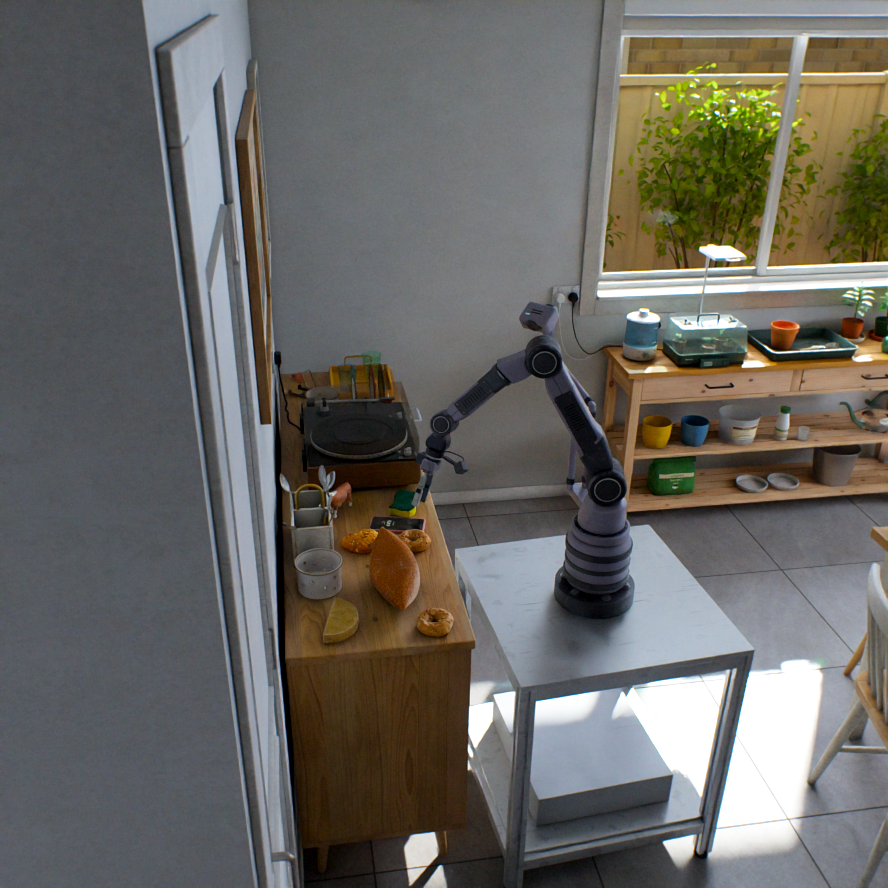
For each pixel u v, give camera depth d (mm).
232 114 1671
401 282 3745
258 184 2530
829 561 3860
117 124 639
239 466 1272
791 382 3873
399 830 2387
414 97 3425
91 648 836
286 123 3397
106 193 659
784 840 2603
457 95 3446
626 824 2464
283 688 2245
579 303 3902
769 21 3544
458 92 3441
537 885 2468
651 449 3973
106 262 681
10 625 812
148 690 868
